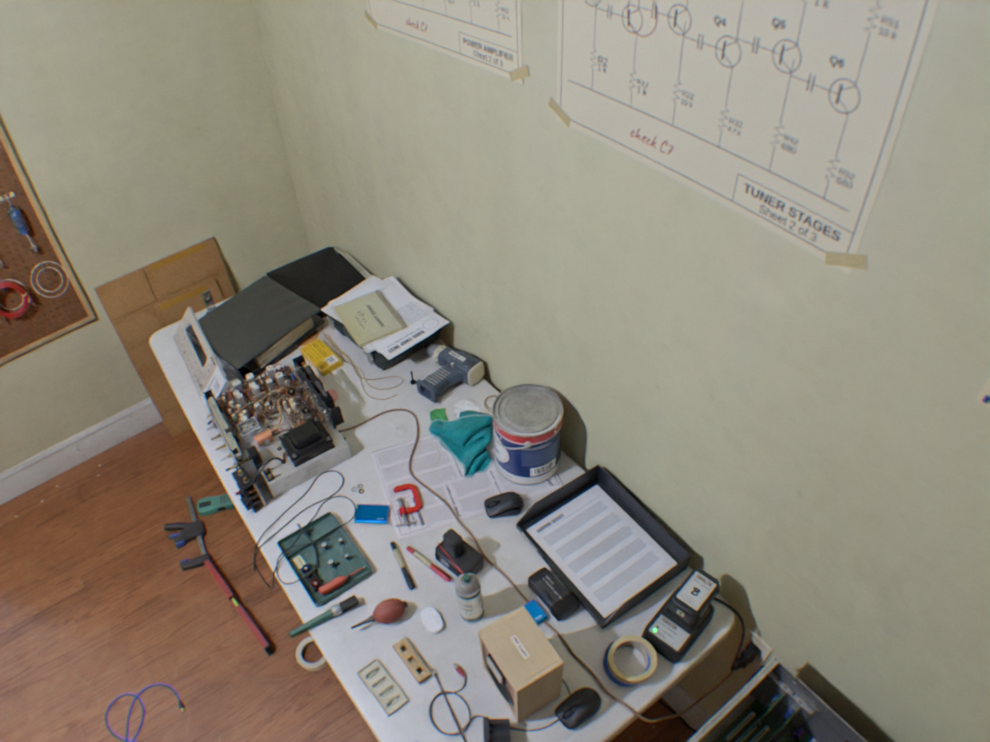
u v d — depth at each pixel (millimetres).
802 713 1230
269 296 2133
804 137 818
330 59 1859
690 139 975
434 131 1577
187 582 2313
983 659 923
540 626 1410
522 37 1167
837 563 1121
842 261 857
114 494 2601
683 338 1203
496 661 1176
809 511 1126
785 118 827
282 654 2120
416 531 1591
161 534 2461
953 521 880
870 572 1062
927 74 652
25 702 1974
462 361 1910
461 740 1243
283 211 2722
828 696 1304
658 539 1534
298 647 2112
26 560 2374
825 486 1069
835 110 764
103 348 2537
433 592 1476
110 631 2171
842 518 1066
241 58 2259
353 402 1900
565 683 1314
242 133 2424
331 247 2412
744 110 873
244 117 2393
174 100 2197
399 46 1522
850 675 1216
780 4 752
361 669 1345
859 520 1036
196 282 2618
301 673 2073
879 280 825
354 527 1604
